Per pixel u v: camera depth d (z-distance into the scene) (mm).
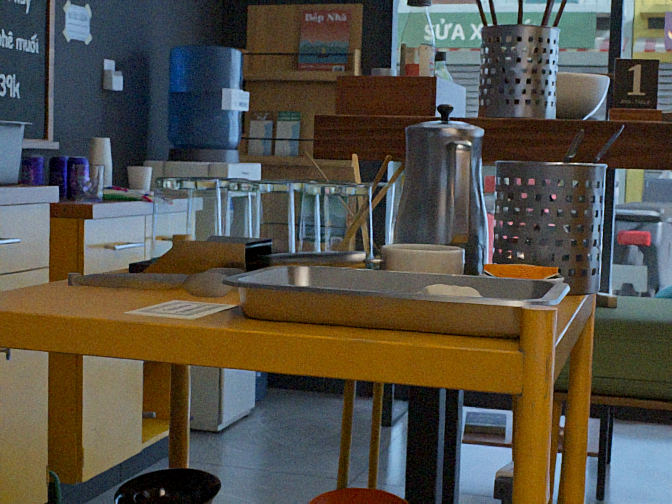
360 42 4457
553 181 1056
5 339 854
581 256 1150
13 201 2472
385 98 1625
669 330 1701
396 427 4051
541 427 736
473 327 793
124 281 1000
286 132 4559
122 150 3852
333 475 3410
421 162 1140
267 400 4435
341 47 4453
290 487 3271
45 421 2698
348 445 2056
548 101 1521
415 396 1659
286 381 4657
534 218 1064
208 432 3891
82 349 835
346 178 4514
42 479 2697
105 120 3724
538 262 1065
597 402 1745
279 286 819
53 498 2920
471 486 3336
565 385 1750
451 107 1159
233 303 937
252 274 892
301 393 4587
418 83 1609
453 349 751
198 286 971
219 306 905
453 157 1131
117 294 972
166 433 3429
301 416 4178
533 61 1503
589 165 1061
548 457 743
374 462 2383
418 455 1664
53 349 842
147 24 3982
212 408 3863
